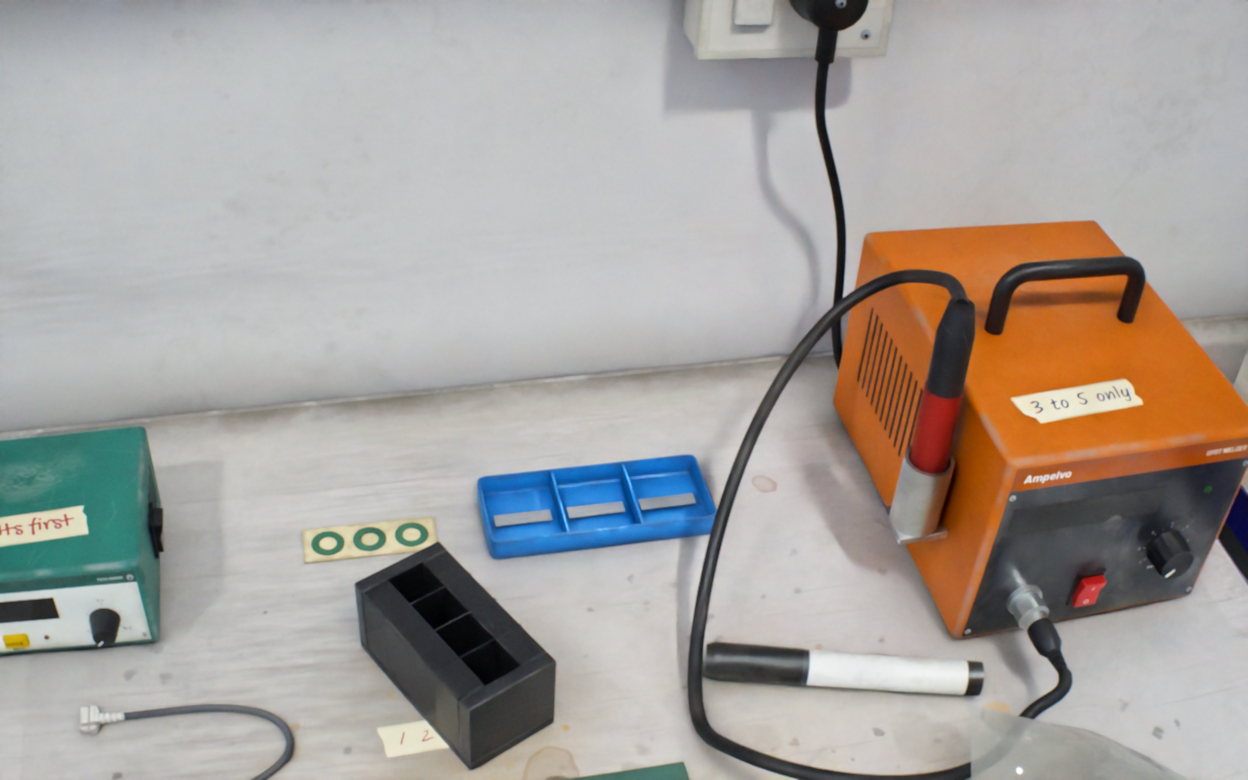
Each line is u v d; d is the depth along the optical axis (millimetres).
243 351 775
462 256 769
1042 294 715
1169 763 635
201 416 789
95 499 646
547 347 823
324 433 784
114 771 596
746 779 621
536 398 820
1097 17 759
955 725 650
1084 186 838
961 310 610
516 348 819
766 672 654
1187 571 700
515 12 684
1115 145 822
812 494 771
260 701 636
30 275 709
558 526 737
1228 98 818
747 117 754
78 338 742
